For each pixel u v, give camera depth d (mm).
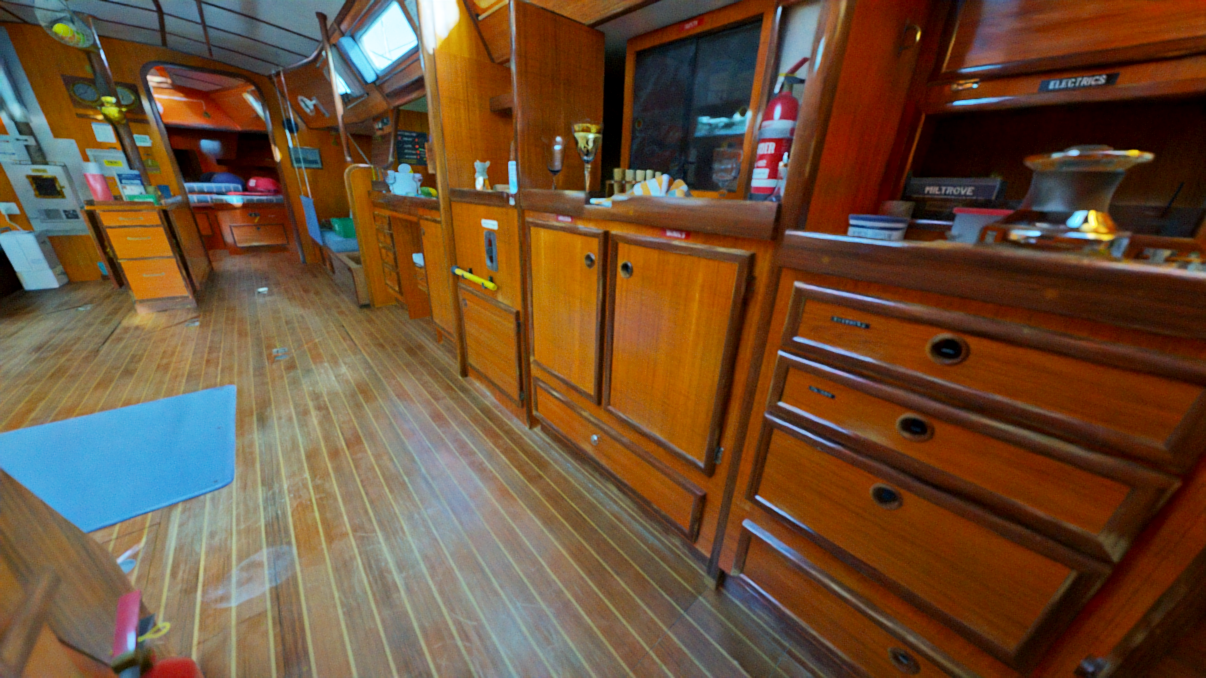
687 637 862
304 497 1193
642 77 1357
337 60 2647
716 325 767
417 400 1749
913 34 729
